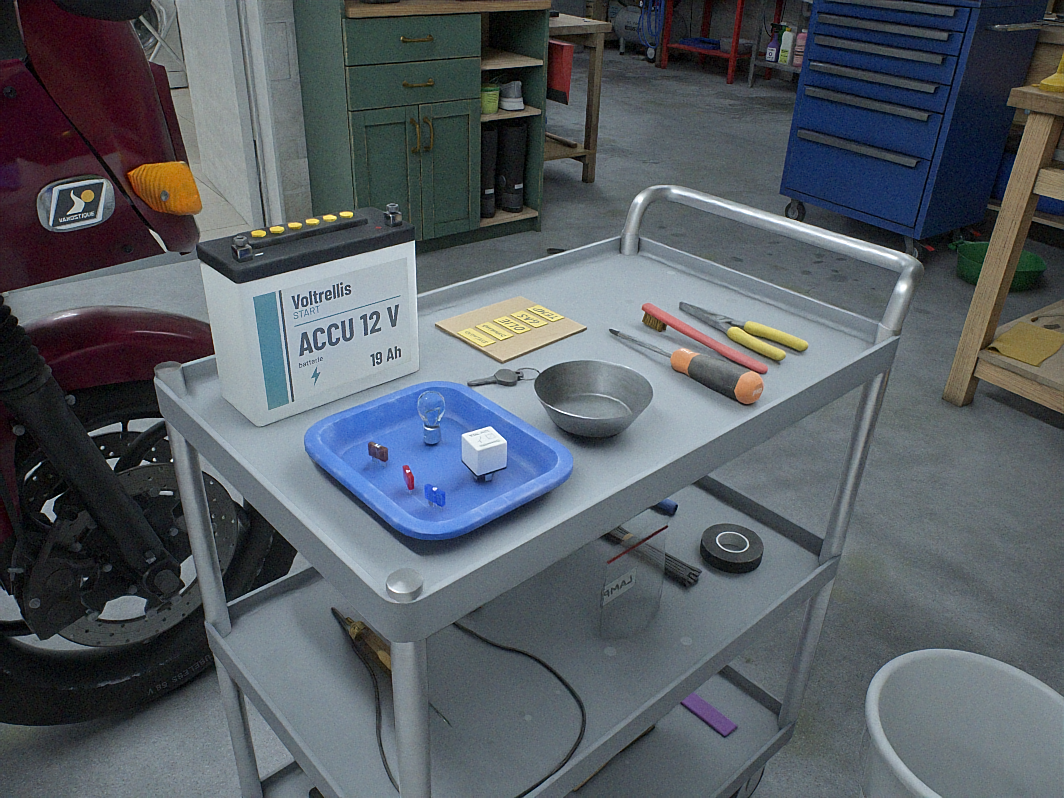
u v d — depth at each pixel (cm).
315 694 92.0
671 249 117.8
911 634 166.9
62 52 76.8
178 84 586.1
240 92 322.5
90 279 302.3
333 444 75.4
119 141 83.5
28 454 115.3
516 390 86.9
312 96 309.3
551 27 375.7
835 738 145.3
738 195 416.5
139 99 84.7
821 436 228.5
